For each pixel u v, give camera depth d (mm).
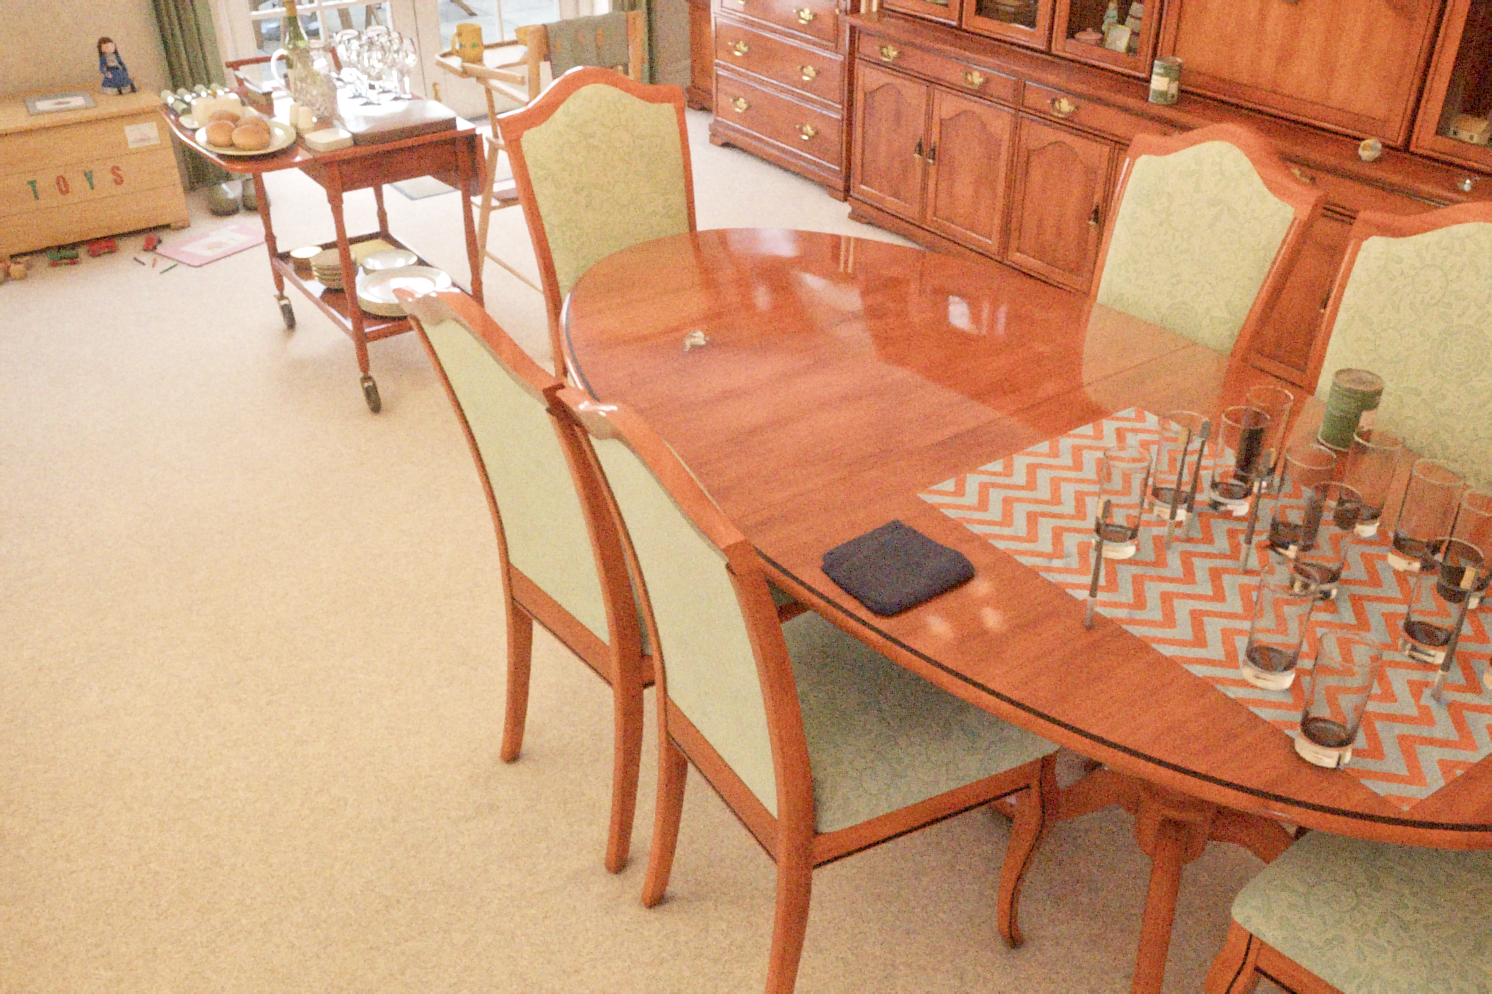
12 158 4674
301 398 3942
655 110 3043
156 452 3683
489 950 2271
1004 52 4304
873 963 2242
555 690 2832
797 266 2807
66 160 4771
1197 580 1857
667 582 1886
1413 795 1512
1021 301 2649
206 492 3507
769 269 2795
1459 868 1737
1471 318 2225
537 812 2537
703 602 1772
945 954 2257
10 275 4715
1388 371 2331
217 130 3487
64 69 5056
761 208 5243
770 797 1888
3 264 4699
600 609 2192
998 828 2495
